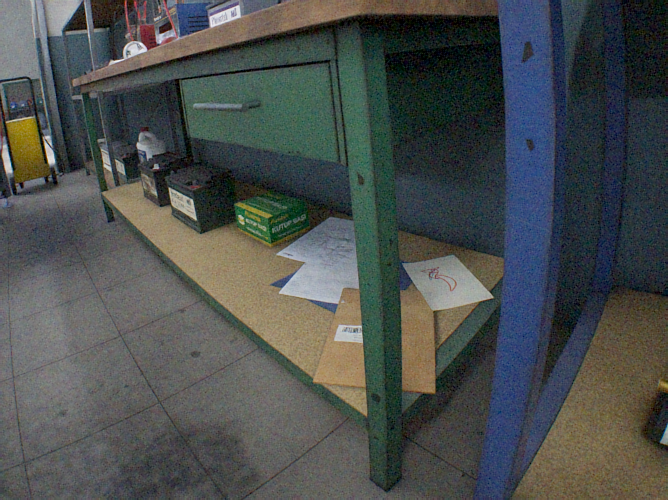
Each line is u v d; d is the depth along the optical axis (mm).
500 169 912
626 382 445
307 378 639
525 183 279
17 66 8292
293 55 505
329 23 418
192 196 1310
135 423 711
